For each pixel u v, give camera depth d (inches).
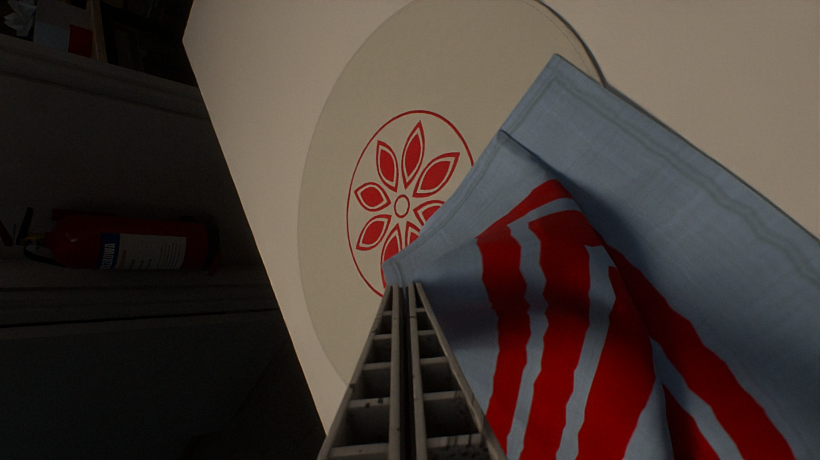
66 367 52.68
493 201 6.99
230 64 17.58
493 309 6.13
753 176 5.00
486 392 7.25
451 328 6.73
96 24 54.40
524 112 7.11
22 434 58.24
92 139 41.92
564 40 6.75
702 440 5.09
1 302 44.04
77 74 38.35
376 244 9.75
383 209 9.66
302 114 12.90
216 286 59.19
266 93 14.86
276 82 14.35
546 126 6.80
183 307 56.56
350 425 3.48
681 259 5.40
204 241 50.53
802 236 4.62
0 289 44.32
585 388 5.85
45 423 58.80
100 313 51.27
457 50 8.38
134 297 51.98
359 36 11.02
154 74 156.16
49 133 39.80
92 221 43.90
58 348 49.77
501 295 5.61
